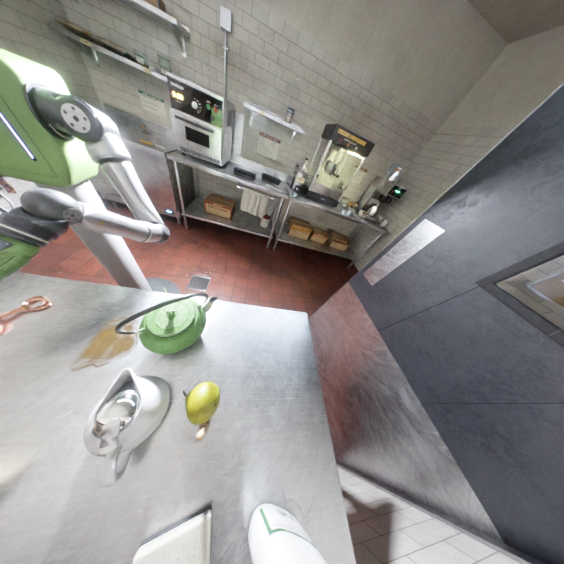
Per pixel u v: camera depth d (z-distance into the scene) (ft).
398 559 1.195
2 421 0.785
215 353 1.303
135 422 0.760
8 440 0.756
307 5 4.124
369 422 2.494
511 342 1.345
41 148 1.436
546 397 1.177
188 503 0.794
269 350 1.465
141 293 1.448
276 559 0.578
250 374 1.279
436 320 1.840
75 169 1.671
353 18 4.279
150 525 0.725
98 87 5.110
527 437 1.232
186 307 1.176
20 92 1.207
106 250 2.536
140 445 0.868
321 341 3.944
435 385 1.786
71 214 1.003
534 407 1.218
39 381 0.908
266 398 1.202
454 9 4.210
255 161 6.778
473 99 5.205
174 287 4.642
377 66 4.906
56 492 0.708
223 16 4.125
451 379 1.669
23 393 0.862
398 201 7.215
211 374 1.195
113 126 1.563
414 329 2.043
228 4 4.091
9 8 3.305
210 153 4.969
